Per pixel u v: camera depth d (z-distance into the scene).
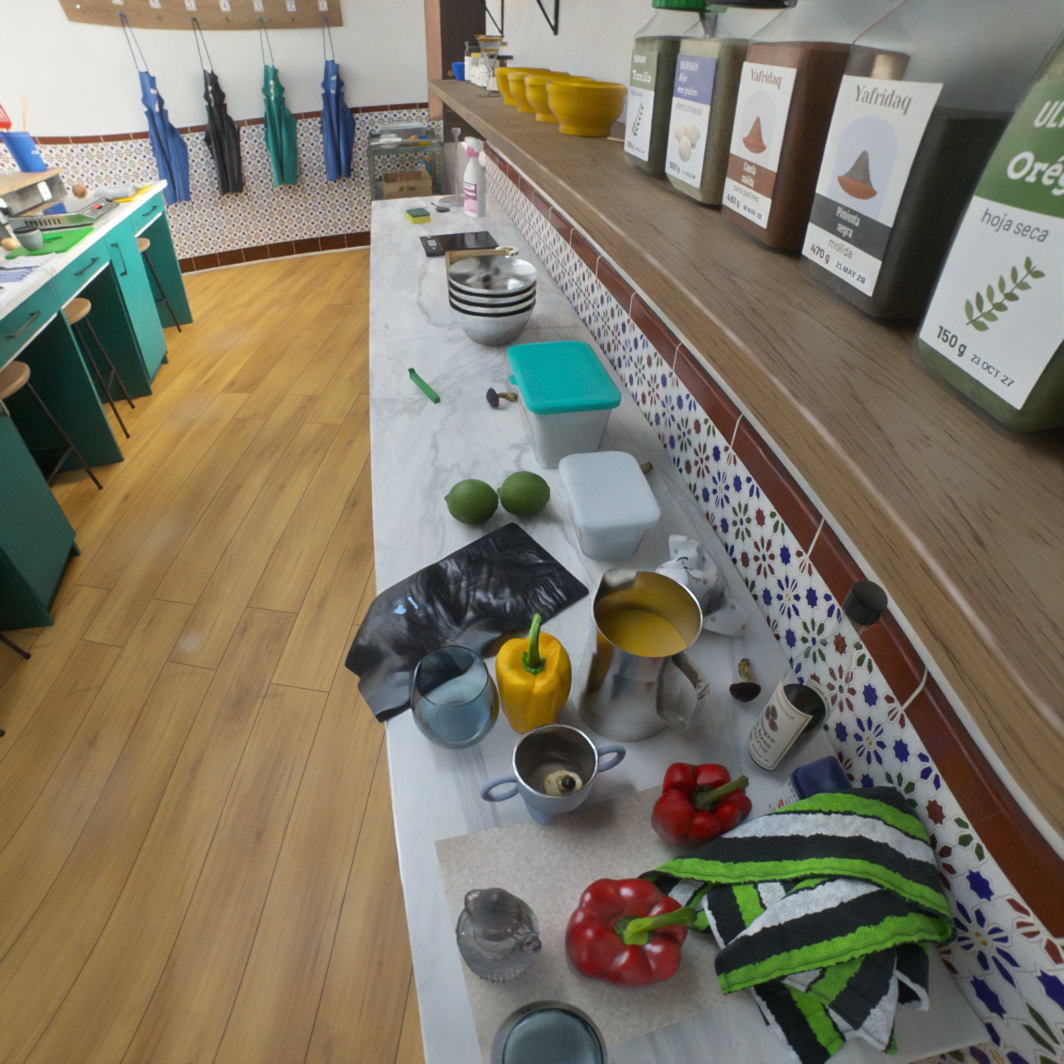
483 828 0.562
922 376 0.285
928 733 0.464
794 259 0.407
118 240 2.413
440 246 1.701
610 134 0.809
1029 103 0.202
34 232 1.908
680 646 0.615
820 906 0.416
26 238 1.898
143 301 2.708
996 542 0.193
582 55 1.072
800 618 0.678
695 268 0.373
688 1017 0.430
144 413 2.727
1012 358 0.227
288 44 3.285
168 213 3.748
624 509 0.779
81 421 2.257
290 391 2.838
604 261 1.158
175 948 1.145
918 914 0.399
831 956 0.391
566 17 1.117
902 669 0.497
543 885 0.519
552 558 0.818
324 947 1.181
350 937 1.203
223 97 3.365
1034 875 0.364
